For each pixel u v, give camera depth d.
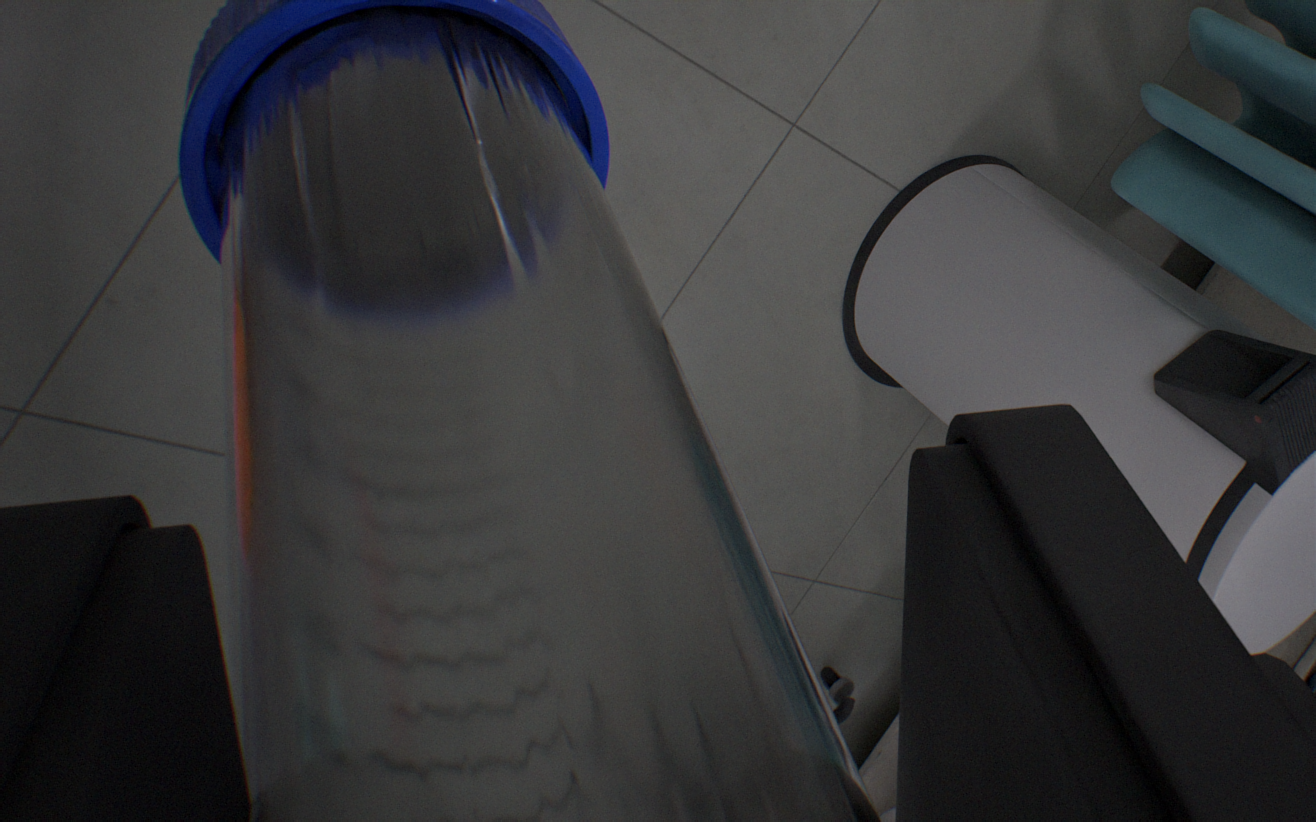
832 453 2.137
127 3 1.203
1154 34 2.160
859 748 2.617
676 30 1.583
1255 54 1.612
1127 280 1.793
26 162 1.211
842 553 2.280
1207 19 1.654
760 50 1.675
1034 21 1.966
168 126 1.273
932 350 1.864
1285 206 1.627
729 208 1.764
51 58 1.185
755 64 1.680
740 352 1.900
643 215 1.680
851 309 1.982
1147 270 1.832
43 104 1.198
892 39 1.806
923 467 0.062
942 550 0.060
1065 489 0.057
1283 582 1.647
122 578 0.051
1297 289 1.546
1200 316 1.748
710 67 1.639
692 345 1.835
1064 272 1.805
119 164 1.261
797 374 1.998
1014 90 2.009
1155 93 1.660
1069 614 0.051
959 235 1.885
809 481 2.133
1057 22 1.999
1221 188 1.659
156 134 1.270
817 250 1.903
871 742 2.635
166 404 1.400
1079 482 0.058
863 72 1.801
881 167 1.906
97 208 1.267
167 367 1.382
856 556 2.310
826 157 1.830
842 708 2.329
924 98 1.897
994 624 0.053
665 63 1.595
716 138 1.696
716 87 1.659
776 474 2.074
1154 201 1.681
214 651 0.057
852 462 2.181
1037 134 2.091
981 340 1.805
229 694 0.059
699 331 1.831
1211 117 1.619
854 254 1.955
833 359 2.033
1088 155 2.198
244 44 0.114
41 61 1.181
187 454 1.441
